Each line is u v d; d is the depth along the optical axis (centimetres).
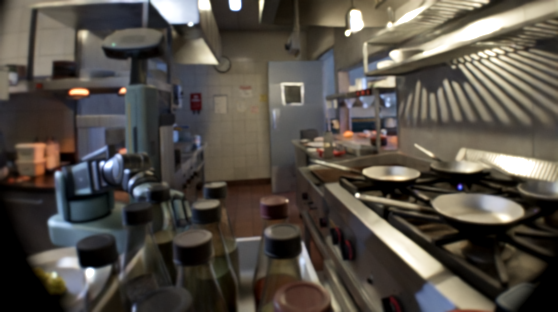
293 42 162.6
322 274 171.7
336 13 186.3
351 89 287.3
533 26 73.9
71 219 79.5
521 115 99.6
